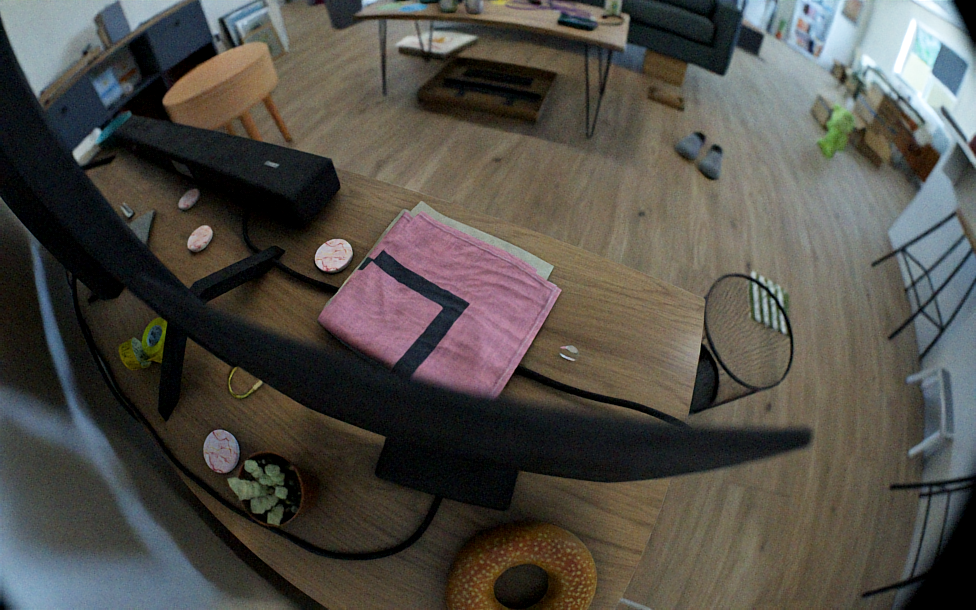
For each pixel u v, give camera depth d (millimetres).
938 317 459
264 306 320
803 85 2145
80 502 119
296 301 322
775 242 997
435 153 1296
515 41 1975
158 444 234
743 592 394
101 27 808
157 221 410
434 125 1407
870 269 875
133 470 237
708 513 559
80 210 91
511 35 2048
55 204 77
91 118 964
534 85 1587
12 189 99
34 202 122
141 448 296
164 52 1193
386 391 78
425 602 174
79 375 287
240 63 926
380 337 274
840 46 2667
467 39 1892
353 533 206
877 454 448
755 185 1176
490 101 1498
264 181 343
